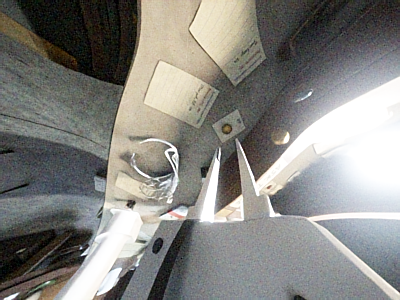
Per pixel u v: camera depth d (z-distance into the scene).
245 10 0.117
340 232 0.828
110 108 0.789
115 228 0.286
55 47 0.284
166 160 0.232
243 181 0.061
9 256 1.571
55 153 0.970
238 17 0.118
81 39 0.310
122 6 0.355
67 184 1.217
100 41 0.334
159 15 0.114
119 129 0.187
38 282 0.588
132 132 0.193
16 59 0.647
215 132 0.207
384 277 0.745
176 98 0.169
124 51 0.409
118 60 0.408
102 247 0.264
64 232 1.801
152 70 0.143
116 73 0.433
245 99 0.177
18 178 1.099
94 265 0.245
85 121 0.821
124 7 0.360
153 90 0.158
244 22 0.120
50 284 0.607
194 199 0.313
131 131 0.192
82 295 0.229
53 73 0.663
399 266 0.736
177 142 0.212
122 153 0.215
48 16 0.273
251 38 0.128
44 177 1.123
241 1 0.114
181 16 0.115
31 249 1.665
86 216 1.680
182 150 0.222
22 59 0.645
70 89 0.700
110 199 0.305
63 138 0.891
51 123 0.820
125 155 0.218
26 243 1.630
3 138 0.878
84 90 0.703
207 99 0.173
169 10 0.113
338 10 0.119
